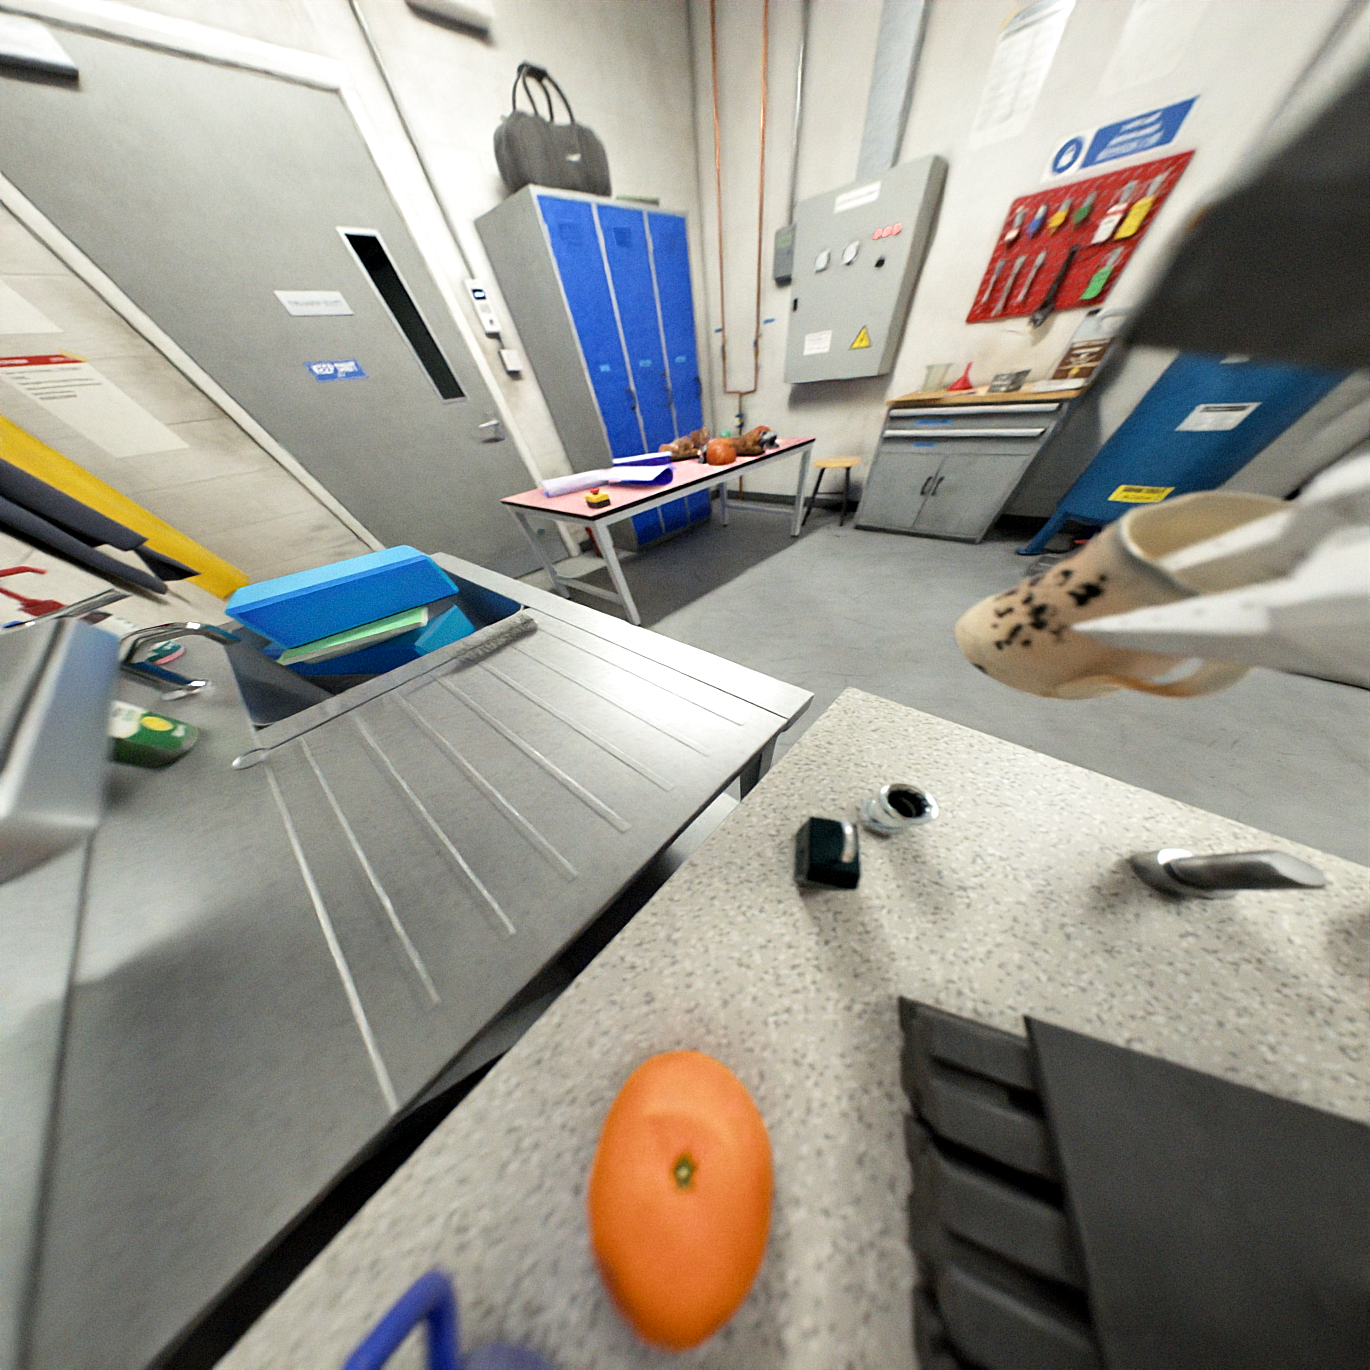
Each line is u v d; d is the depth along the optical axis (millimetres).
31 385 1068
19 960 214
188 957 225
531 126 1288
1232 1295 99
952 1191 118
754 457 1794
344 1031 191
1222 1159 115
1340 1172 111
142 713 353
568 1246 137
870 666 1475
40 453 1054
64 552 792
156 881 266
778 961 194
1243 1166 113
